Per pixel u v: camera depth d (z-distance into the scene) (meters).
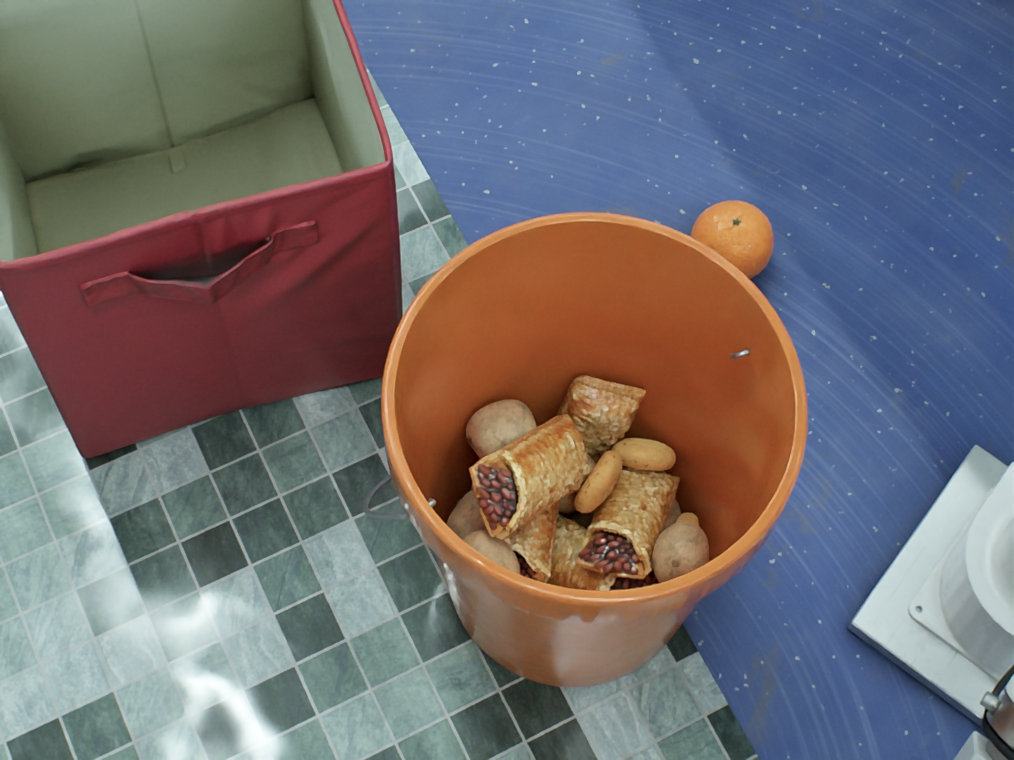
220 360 1.181
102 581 1.198
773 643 1.189
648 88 1.428
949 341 1.314
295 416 1.266
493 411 1.124
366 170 1.033
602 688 1.169
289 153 1.345
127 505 1.227
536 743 1.149
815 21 1.469
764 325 1.004
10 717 1.147
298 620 1.187
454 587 1.069
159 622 1.184
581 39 1.452
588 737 1.152
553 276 1.071
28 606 1.187
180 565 1.205
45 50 1.232
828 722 1.162
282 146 1.352
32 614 1.184
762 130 1.410
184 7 1.241
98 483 1.235
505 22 1.459
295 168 1.332
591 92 1.424
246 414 1.266
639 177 1.383
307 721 1.152
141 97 1.306
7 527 1.216
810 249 1.353
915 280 1.341
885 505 1.244
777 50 1.452
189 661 1.170
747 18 1.469
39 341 1.076
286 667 1.170
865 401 1.286
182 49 1.276
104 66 1.263
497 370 1.132
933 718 1.165
